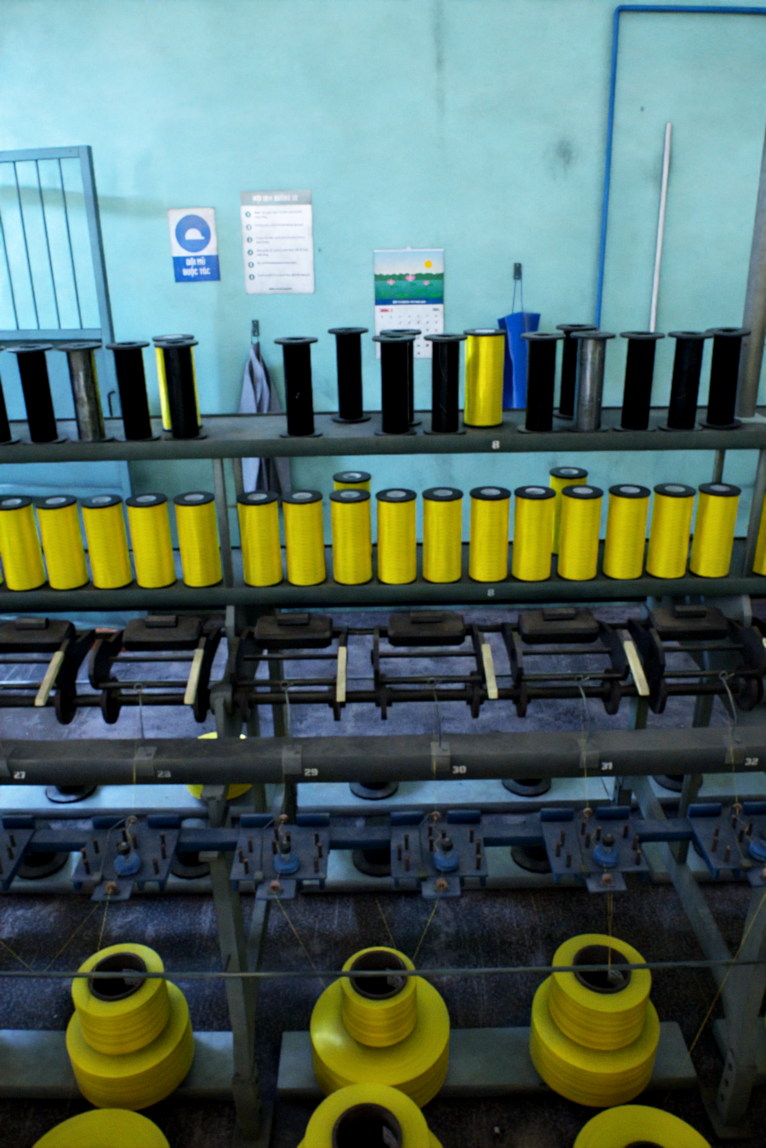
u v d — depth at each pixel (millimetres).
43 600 1660
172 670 3679
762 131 3367
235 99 3319
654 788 2777
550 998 1788
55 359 3534
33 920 2339
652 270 3583
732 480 3950
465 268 3579
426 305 3633
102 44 3235
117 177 3428
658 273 3568
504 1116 1790
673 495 1597
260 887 1304
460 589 1655
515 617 4107
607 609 4169
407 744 1479
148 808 2737
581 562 1648
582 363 1525
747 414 1639
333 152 3399
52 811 2742
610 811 1427
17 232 3507
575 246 3545
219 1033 1948
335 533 1640
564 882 2423
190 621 1648
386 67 3278
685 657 3697
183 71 3277
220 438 1579
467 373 1594
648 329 3679
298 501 1600
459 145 3391
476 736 1498
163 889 1330
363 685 3532
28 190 3443
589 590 1658
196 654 1503
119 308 3634
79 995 1714
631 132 3371
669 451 3895
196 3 3184
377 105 3332
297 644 1617
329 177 3436
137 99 3315
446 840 1322
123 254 3547
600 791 2771
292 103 3327
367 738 1499
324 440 1538
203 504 1609
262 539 1628
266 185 3446
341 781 1467
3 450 1541
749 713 1638
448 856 1331
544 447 1545
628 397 1546
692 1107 1791
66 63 3260
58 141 3371
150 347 3700
